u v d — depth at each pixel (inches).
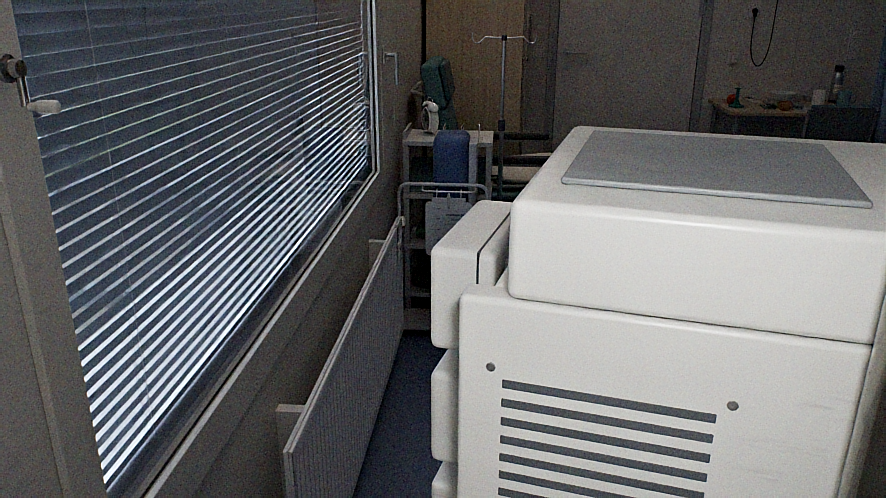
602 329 11.00
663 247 10.29
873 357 8.73
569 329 11.17
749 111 182.74
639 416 11.29
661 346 10.80
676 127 208.63
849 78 200.38
